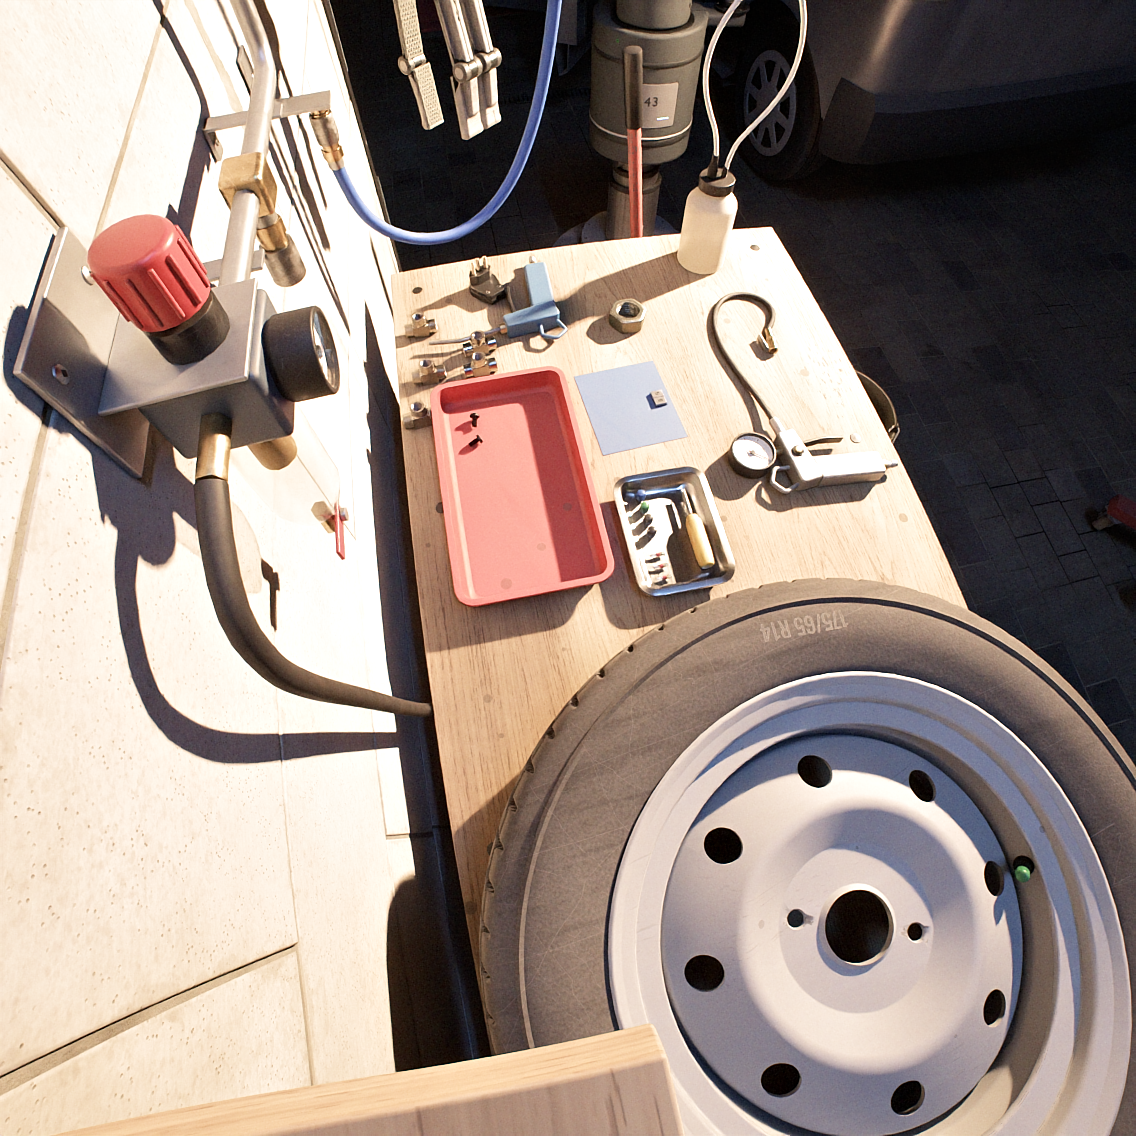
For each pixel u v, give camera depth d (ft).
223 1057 0.689
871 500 2.311
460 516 2.262
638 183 3.396
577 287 2.756
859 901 1.744
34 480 0.591
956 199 7.571
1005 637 1.519
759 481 2.338
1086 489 5.653
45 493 0.601
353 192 1.849
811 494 2.318
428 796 2.321
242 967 0.792
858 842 1.432
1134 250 7.256
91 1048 0.509
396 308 2.709
